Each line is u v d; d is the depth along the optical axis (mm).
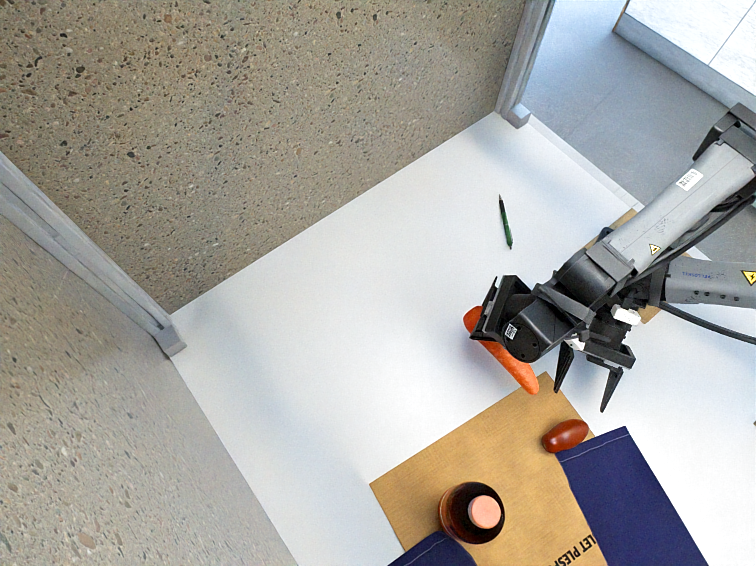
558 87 2341
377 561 750
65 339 451
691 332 926
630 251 572
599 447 824
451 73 940
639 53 2456
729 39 2134
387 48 772
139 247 743
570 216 1041
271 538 697
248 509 683
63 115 523
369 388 870
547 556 753
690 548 761
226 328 917
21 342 361
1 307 369
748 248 1953
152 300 842
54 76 489
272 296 947
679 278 660
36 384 340
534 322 597
